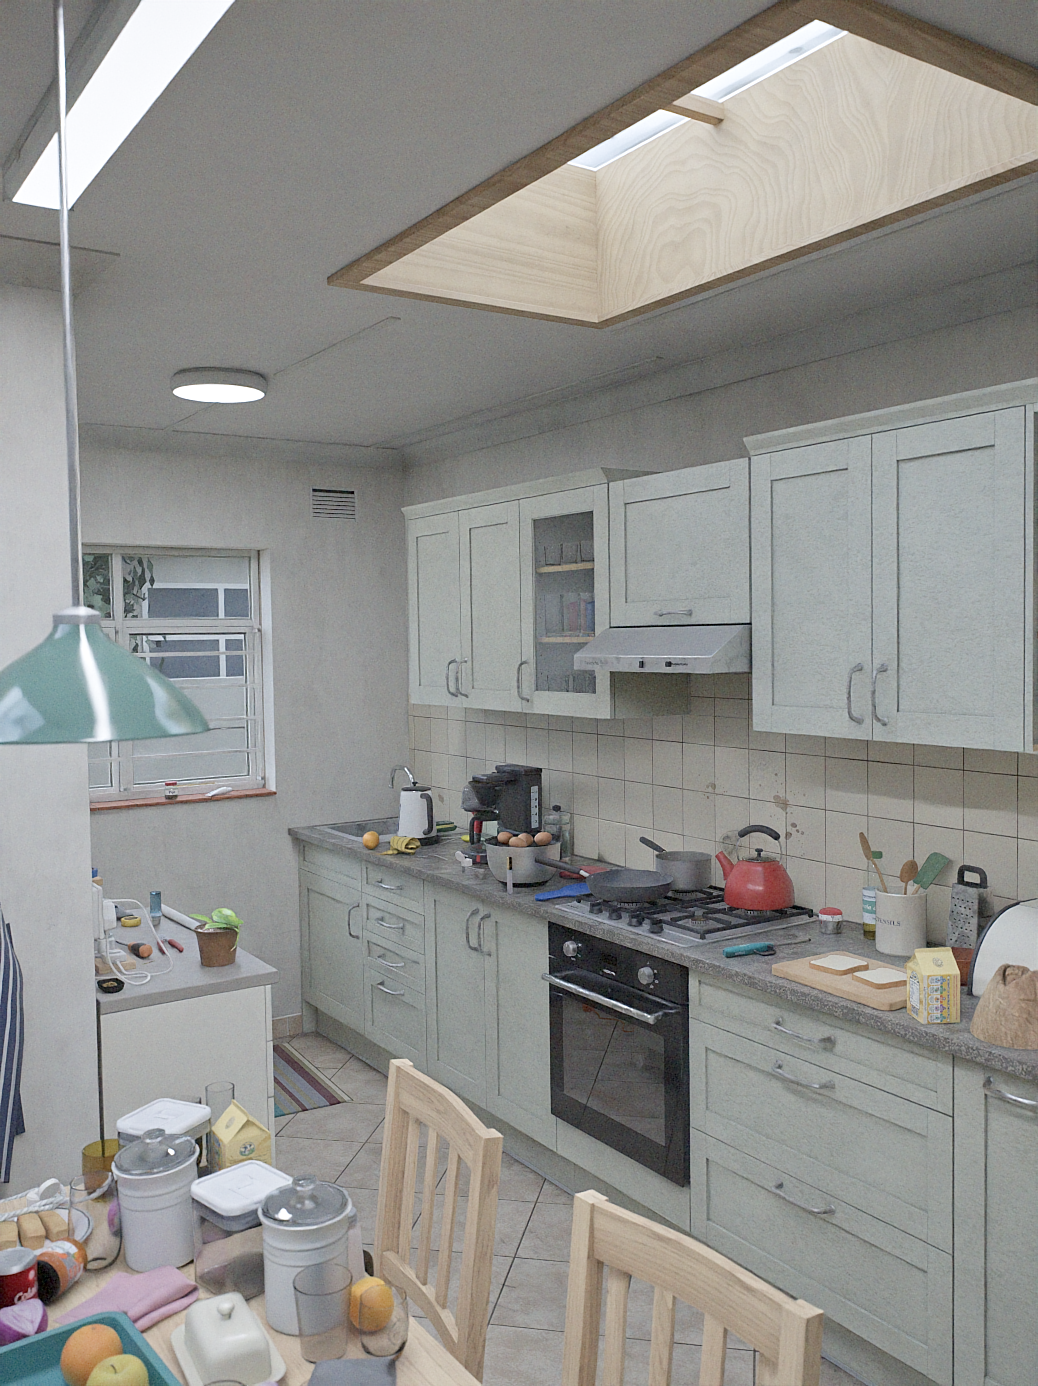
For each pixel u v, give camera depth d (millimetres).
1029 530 2489
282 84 1813
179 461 4864
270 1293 1670
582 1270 1675
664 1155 3160
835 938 3168
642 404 4011
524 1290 3138
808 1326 1386
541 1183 3749
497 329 3281
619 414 4124
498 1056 3885
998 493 2546
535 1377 2770
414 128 1977
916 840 3150
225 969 2959
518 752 4717
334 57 1731
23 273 2548
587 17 1630
